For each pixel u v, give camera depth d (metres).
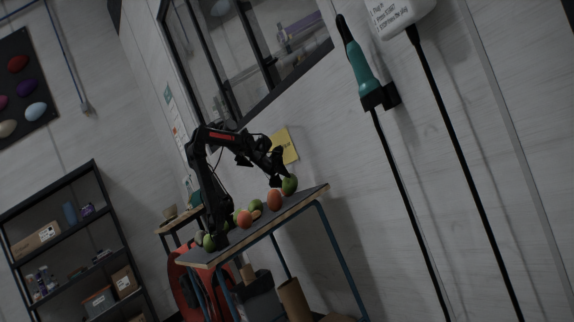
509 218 1.754
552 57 1.380
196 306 4.621
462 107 1.772
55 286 6.545
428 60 1.840
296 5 7.858
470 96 1.718
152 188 7.113
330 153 2.776
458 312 2.235
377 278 2.814
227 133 2.821
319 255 3.443
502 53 1.532
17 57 6.743
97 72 7.054
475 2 1.554
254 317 4.085
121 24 6.677
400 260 2.525
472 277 2.059
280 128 3.252
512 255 1.804
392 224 2.471
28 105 6.767
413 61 1.915
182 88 5.034
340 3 2.193
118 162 7.028
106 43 7.116
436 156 1.995
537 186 1.591
